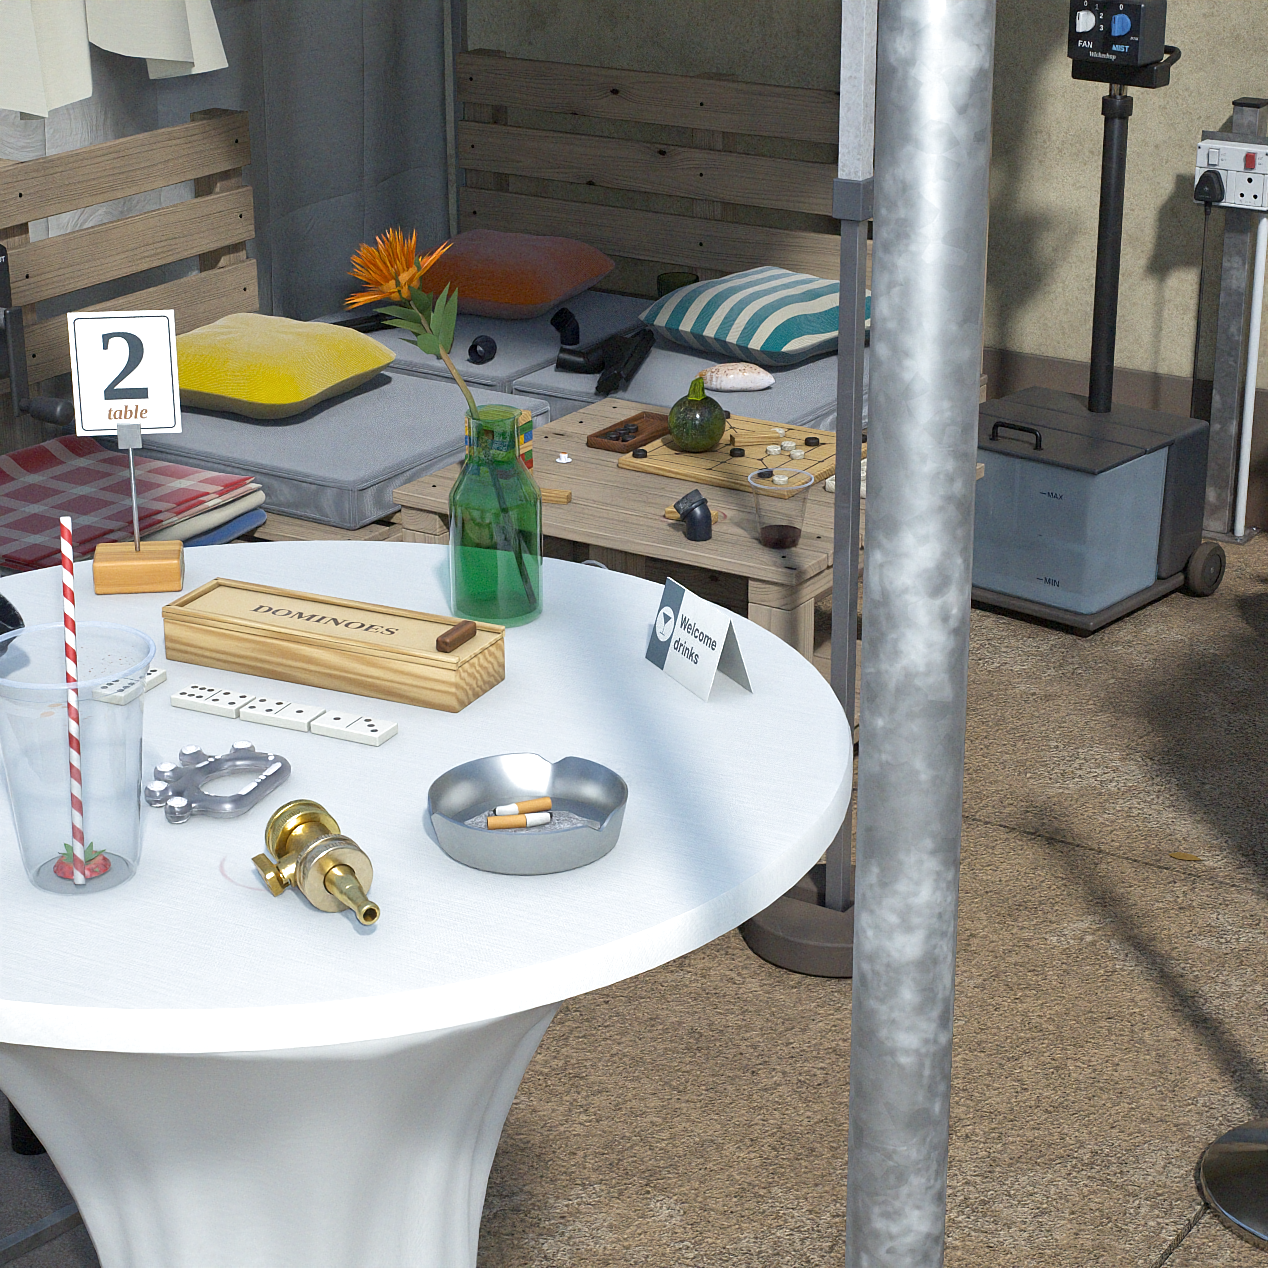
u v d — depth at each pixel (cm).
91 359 186.9
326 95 568.6
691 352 526.7
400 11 584.3
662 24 576.2
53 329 484.8
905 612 106.7
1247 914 384.2
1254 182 503.7
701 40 572.3
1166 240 530.1
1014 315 552.4
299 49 560.8
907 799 109.4
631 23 580.2
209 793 159.7
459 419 485.8
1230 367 522.3
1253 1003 360.5
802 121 538.3
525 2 593.0
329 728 167.1
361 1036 137.4
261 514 456.6
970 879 394.8
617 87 558.9
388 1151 162.8
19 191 471.6
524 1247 308.8
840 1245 308.9
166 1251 170.6
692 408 427.6
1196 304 530.7
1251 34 508.9
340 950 141.5
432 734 167.7
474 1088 167.8
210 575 194.4
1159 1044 350.6
